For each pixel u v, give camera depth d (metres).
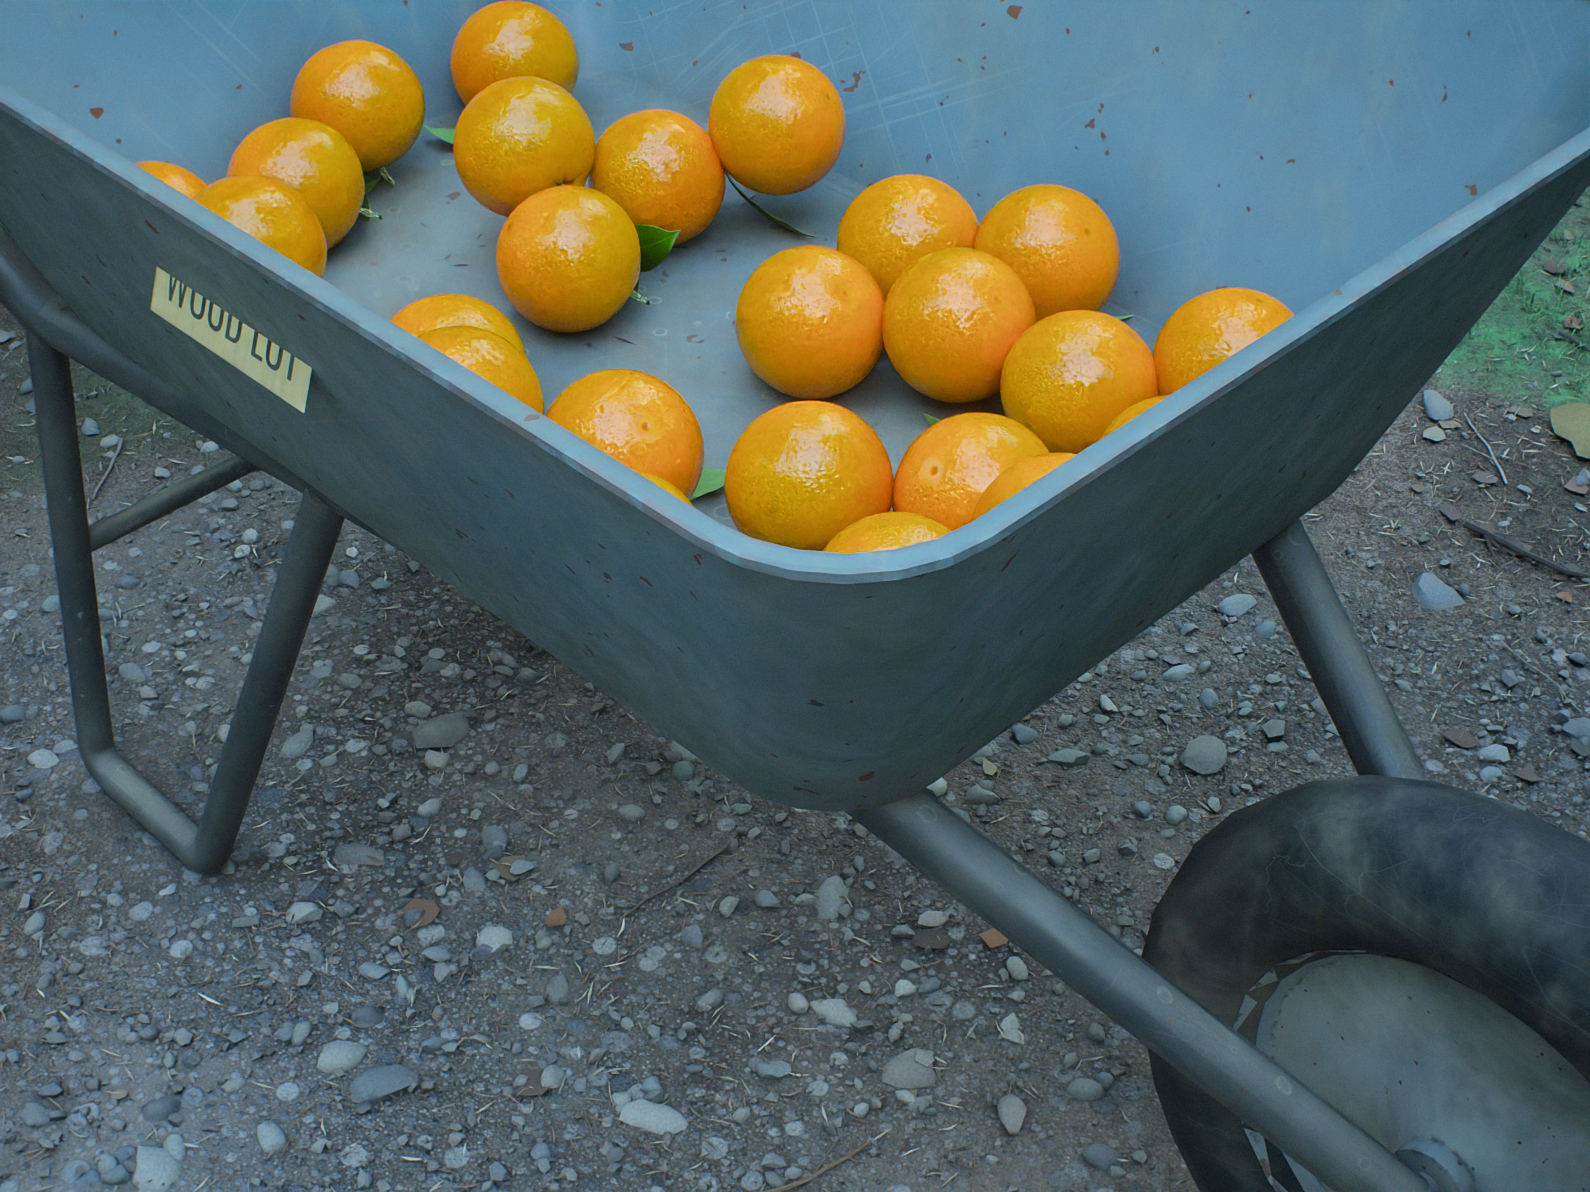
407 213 1.368
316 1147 1.284
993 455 1.044
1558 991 0.923
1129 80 1.247
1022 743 1.548
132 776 1.482
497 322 1.143
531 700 1.580
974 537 0.745
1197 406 0.807
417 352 0.832
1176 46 1.225
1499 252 1.006
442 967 1.387
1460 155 1.127
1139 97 1.245
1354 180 1.167
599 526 0.837
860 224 1.219
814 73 1.296
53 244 1.165
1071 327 1.117
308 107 1.339
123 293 1.131
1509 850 0.947
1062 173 1.285
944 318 1.143
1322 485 1.109
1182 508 0.933
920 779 0.962
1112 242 1.208
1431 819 0.971
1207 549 1.027
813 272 1.164
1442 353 1.081
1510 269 1.050
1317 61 1.171
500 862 1.460
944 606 0.791
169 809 1.458
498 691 1.589
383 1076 1.320
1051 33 1.276
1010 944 1.402
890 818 1.005
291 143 1.279
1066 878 1.450
